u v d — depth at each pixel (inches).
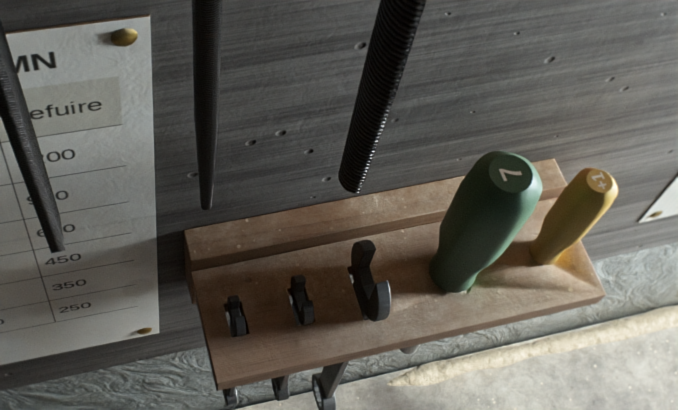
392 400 34.22
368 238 17.75
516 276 17.55
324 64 13.41
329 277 17.25
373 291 16.16
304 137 15.16
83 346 20.94
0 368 20.92
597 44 14.95
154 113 13.39
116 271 17.81
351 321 16.82
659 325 36.47
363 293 16.88
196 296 16.88
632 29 14.82
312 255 17.46
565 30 14.31
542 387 34.92
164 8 11.40
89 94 12.51
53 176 14.13
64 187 14.51
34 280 17.21
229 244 16.93
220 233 17.04
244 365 16.22
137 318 20.28
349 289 17.15
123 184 14.90
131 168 14.52
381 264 17.47
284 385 20.85
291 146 15.31
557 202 16.13
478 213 14.32
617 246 24.82
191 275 17.14
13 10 10.73
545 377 35.14
